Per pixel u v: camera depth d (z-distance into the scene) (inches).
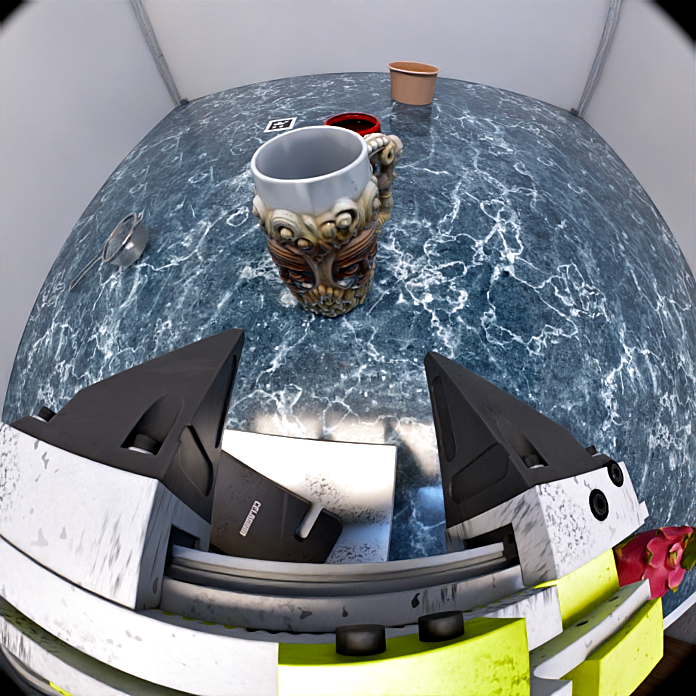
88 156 13.37
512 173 11.87
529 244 9.96
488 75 16.93
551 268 9.46
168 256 11.23
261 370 8.83
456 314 9.02
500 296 9.15
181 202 12.76
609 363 7.78
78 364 9.63
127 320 10.15
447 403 3.32
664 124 6.76
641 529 5.14
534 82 15.74
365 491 6.70
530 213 10.66
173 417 2.04
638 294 8.70
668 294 8.53
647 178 11.17
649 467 6.01
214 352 2.98
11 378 9.90
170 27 12.14
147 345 9.58
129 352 9.55
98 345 9.86
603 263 9.43
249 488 6.55
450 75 18.13
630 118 10.15
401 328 8.99
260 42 16.02
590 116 15.25
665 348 7.57
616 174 12.48
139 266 11.27
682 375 6.94
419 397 8.13
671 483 5.41
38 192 10.05
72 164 12.15
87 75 9.13
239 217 11.62
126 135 16.46
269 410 8.34
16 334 10.47
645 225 10.42
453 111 14.97
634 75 6.76
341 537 6.28
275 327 9.36
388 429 7.87
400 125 14.05
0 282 8.73
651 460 6.08
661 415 6.61
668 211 9.98
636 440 6.54
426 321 9.01
